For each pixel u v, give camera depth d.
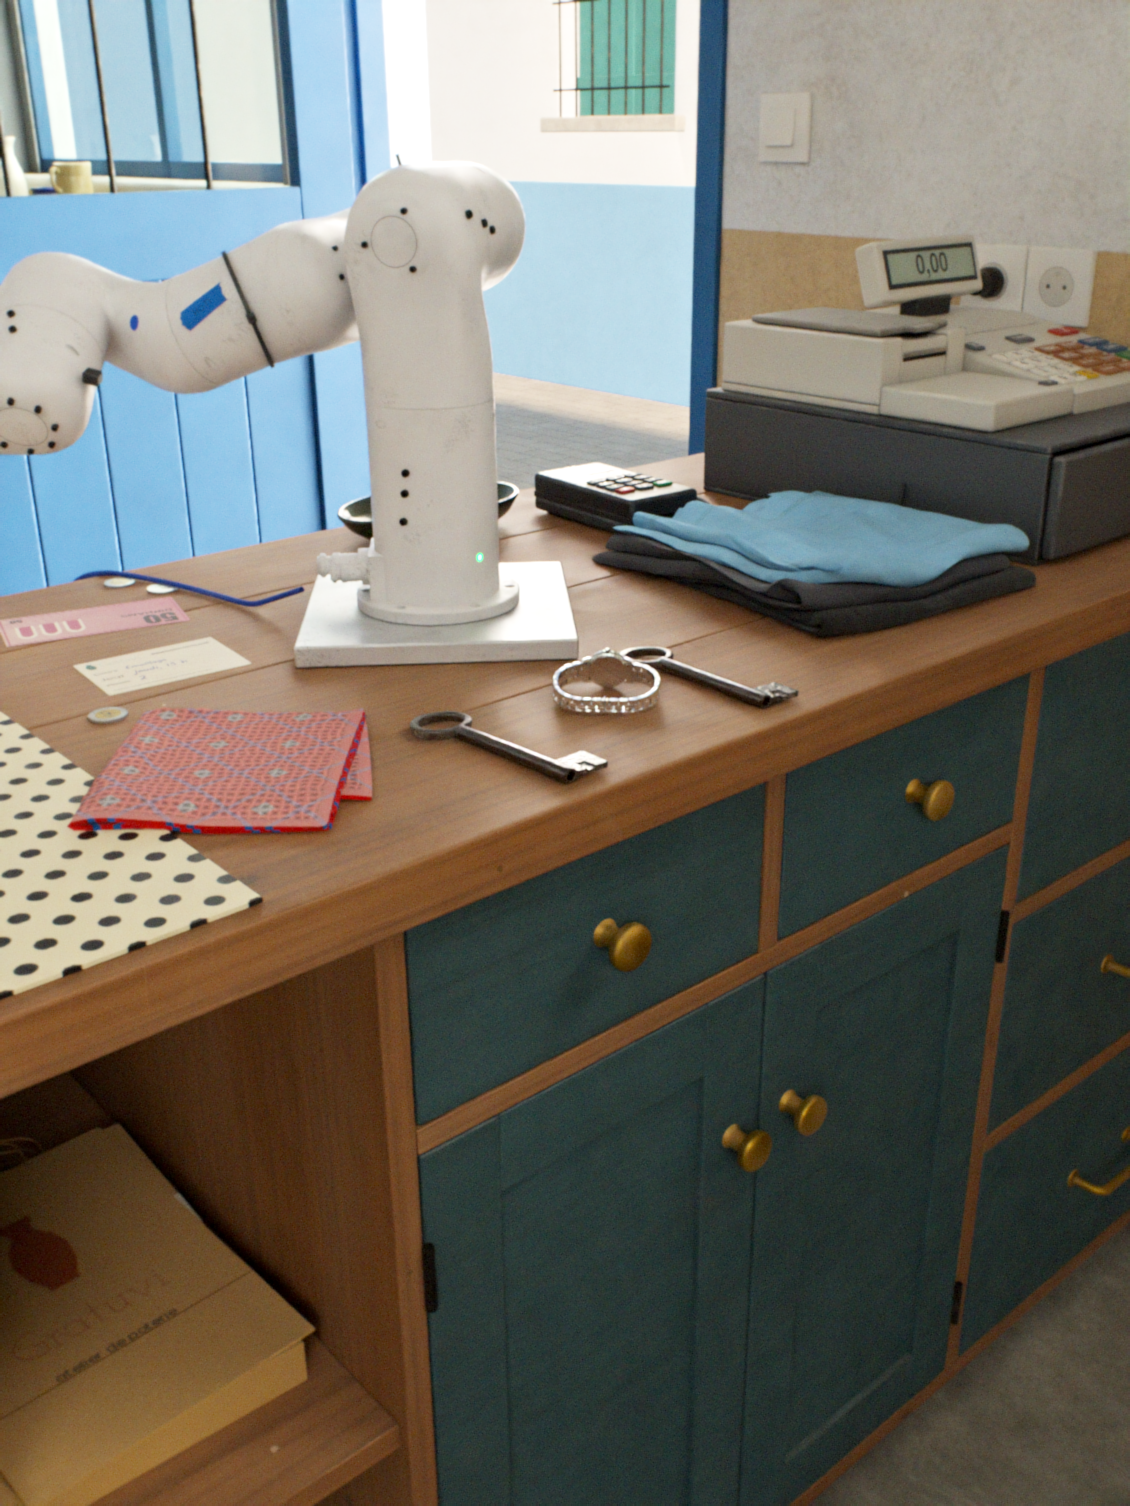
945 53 1.699
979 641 1.077
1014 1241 1.493
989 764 1.176
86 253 2.394
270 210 2.565
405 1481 0.962
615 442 6.281
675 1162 1.058
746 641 1.081
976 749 1.156
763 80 1.904
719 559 1.180
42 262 1.073
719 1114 1.065
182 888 0.730
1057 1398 1.551
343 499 2.832
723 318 2.064
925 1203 1.344
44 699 0.984
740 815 0.977
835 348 1.362
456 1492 0.988
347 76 2.628
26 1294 1.004
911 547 1.213
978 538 1.172
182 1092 1.090
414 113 2.790
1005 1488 1.450
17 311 1.040
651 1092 1.003
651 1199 1.052
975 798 1.177
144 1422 0.903
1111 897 1.405
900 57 1.745
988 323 1.517
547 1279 0.997
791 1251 1.194
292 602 1.181
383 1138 0.850
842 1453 1.371
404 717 0.948
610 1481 1.127
